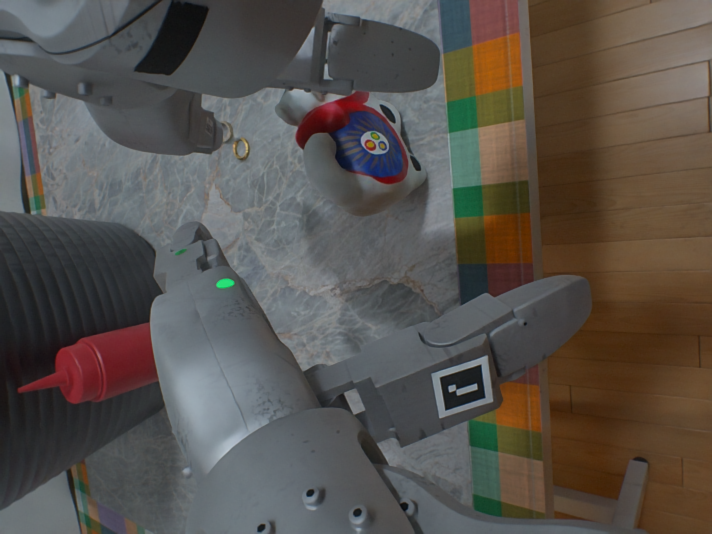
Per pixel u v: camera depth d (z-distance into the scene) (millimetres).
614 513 853
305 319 461
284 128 444
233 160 490
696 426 959
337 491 94
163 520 669
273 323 487
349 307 428
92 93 123
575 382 1084
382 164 319
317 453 104
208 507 106
